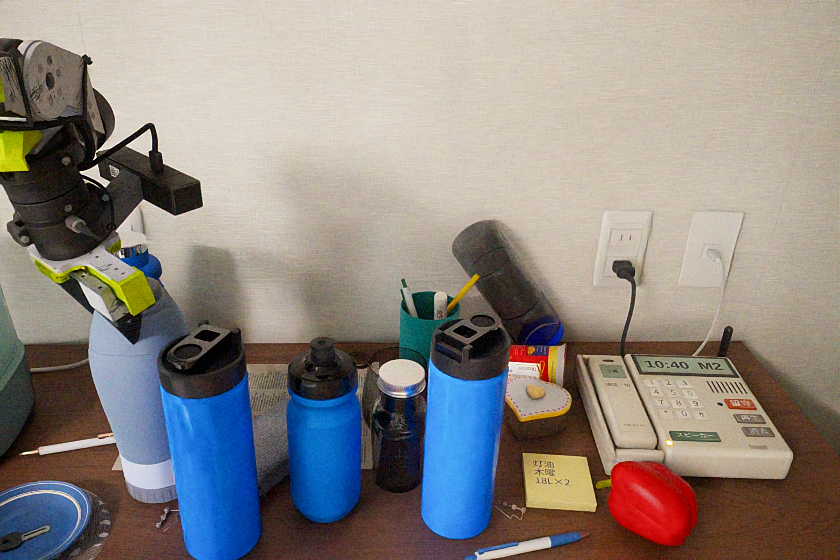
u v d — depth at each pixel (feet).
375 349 3.445
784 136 3.199
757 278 3.533
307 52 2.887
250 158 3.072
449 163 3.146
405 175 3.157
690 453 2.670
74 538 2.289
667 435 2.733
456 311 3.234
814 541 2.499
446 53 2.928
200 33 2.826
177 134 3.003
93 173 3.055
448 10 2.852
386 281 3.395
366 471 2.709
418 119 3.046
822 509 2.636
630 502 2.409
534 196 3.247
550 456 2.766
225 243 3.246
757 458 2.677
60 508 2.445
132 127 2.977
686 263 3.451
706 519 2.567
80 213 1.934
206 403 2.011
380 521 2.495
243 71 2.904
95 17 2.774
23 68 1.655
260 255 3.286
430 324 3.073
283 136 3.038
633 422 2.770
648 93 3.065
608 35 2.941
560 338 3.368
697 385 3.030
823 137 3.215
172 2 2.768
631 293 3.247
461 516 2.374
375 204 3.210
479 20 2.877
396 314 3.483
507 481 2.693
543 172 3.197
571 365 3.392
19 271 3.239
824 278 3.561
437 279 3.409
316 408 2.223
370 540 2.420
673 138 3.166
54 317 3.359
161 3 2.767
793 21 2.969
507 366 2.195
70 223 1.892
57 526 2.383
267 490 2.576
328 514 2.414
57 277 1.997
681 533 2.351
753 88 3.088
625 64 3.001
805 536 2.518
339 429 2.268
